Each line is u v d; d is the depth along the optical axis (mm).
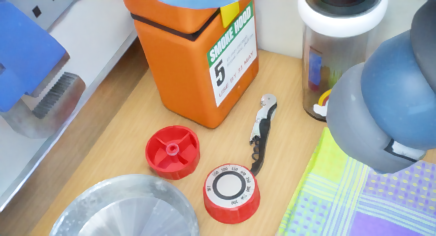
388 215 424
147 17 414
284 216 442
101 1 495
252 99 548
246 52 507
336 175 457
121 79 550
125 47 545
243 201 435
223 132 523
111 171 509
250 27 491
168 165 499
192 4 51
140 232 446
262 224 448
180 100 507
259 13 552
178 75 465
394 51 82
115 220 458
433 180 439
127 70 557
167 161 493
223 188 447
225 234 446
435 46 72
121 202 470
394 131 84
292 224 427
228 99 515
